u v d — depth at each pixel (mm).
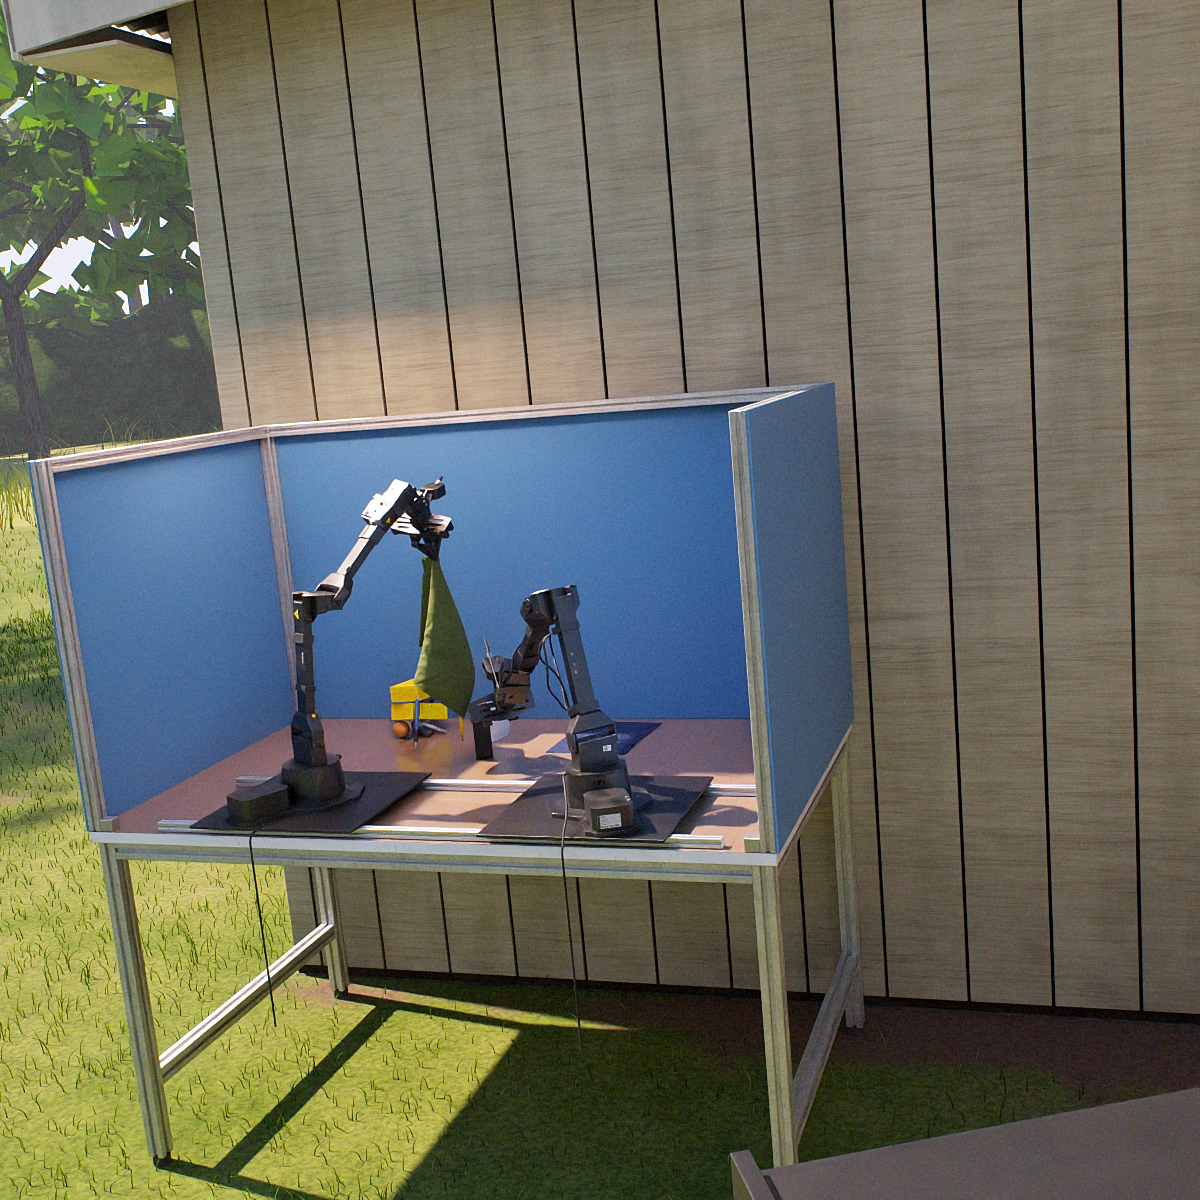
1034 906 3481
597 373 3542
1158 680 3289
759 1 3253
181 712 3394
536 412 3488
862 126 3240
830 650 3131
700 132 3350
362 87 3576
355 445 3687
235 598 3619
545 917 3892
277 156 3681
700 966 3782
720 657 3489
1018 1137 1440
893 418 3349
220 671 3549
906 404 3334
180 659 3395
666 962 3809
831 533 3180
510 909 3932
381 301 3675
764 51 3271
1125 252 3141
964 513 3344
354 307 3701
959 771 3482
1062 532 3287
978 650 3398
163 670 3332
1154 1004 3441
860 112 3236
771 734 2543
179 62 3710
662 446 3428
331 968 3979
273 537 3784
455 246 3586
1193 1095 1487
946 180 3210
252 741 3676
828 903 3639
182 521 3417
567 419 3491
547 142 3464
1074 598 3308
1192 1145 1400
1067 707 3362
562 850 2636
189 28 3683
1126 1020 3479
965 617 3391
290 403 3811
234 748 3598
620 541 3511
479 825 2884
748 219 3357
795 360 3390
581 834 2698
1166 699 3292
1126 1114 1463
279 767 3439
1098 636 3309
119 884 3088
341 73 3585
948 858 3521
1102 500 3247
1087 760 3373
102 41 3887
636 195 3425
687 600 3486
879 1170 1405
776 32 3255
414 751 3473
